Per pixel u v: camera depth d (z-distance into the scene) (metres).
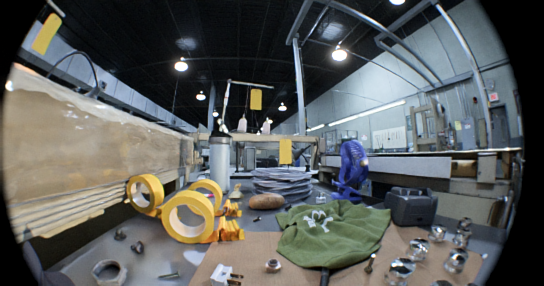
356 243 0.178
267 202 0.397
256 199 0.404
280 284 0.128
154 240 0.192
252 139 0.918
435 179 0.222
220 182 0.542
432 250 0.085
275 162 1.973
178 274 0.123
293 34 2.122
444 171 0.182
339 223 0.244
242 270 0.155
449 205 0.155
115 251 0.119
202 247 0.207
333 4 1.292
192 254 0.182
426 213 0.161
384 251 0.144
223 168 0.550
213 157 0.546
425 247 0.088
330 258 0.143
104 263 0.077
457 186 0.141
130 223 0.221
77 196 0.112
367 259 0.142
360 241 0.187
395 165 0.368
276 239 0.242
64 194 0.083
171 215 0.217
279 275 0.145
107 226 0.272
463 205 0.106
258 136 0.924
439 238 0.092
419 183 0.281
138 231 0.203
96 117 0.163
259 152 1.221
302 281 0.130
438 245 0.084
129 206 0.426
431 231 0.115
